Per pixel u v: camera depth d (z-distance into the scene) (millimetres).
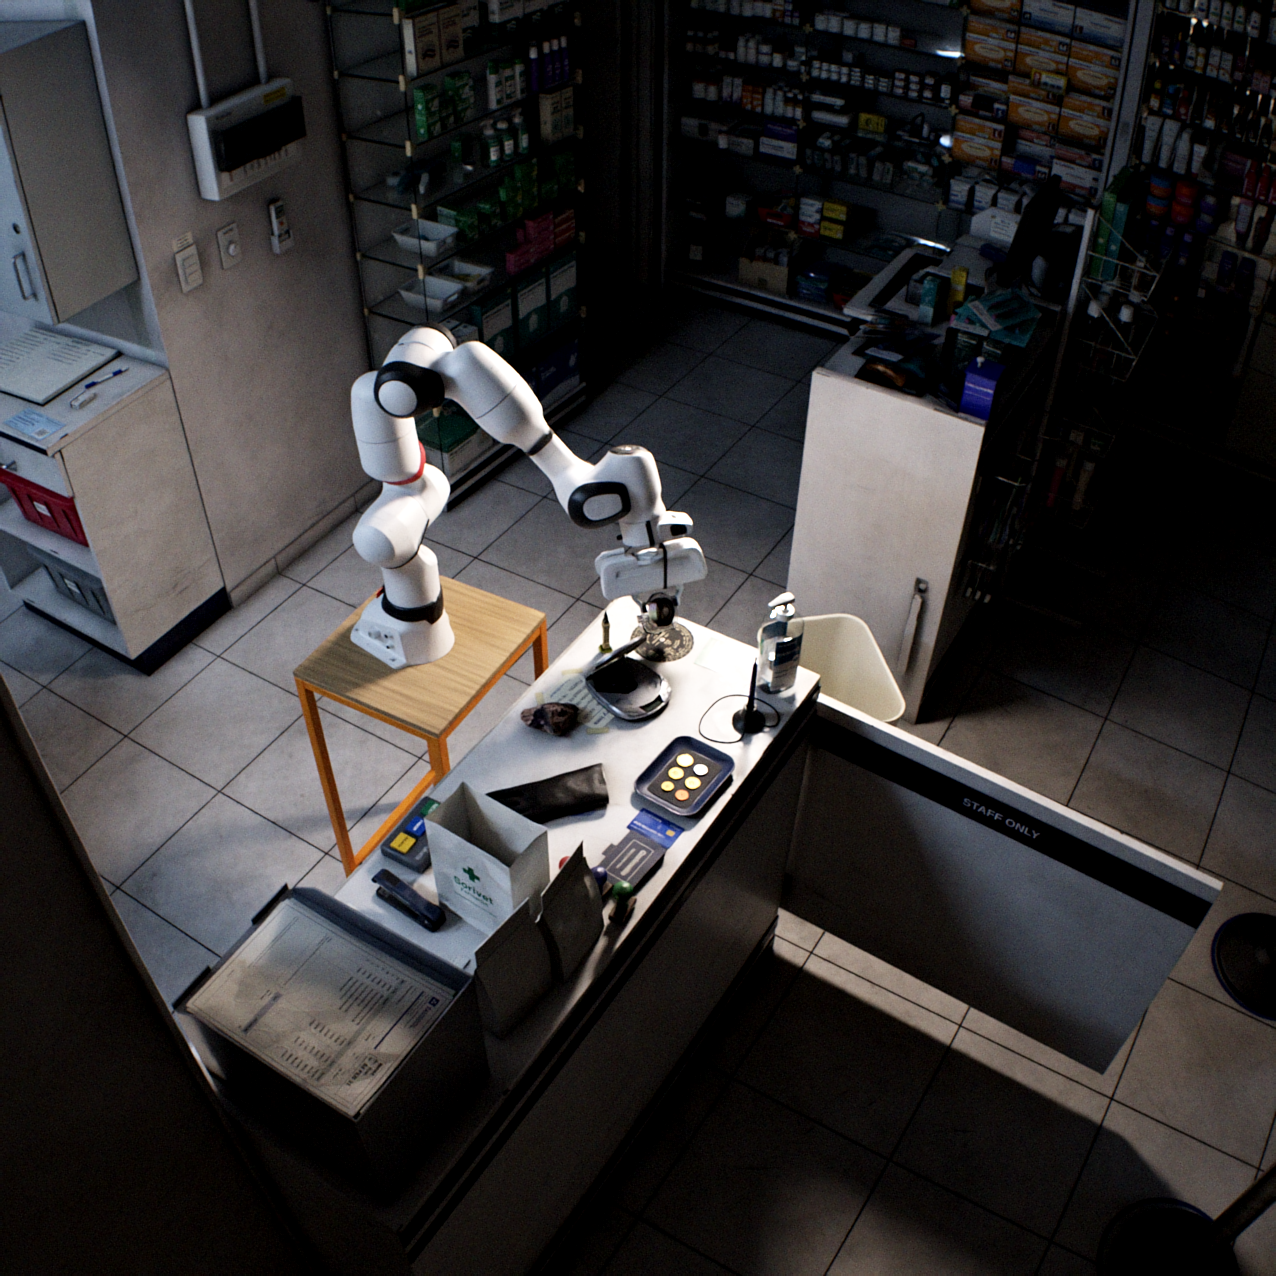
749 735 2223
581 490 2161
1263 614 3805
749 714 2214
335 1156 1611
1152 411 4409
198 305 3241
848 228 4734
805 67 4296
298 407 3785
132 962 1392
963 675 3629
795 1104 2713
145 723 3588
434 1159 1690
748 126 4693
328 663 2547
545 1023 1836
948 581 3096
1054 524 4135
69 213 2771
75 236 2820
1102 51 3593
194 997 1598
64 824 1199
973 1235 2476
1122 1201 2498
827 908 2800
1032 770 3365
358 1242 1831
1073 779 3338
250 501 3784
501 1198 1967
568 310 4292
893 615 3279
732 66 4733
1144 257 2916
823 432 3021
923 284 3027
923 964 2713
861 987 2915
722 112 4739
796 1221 2524
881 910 2683
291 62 3090
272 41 2995
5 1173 1335
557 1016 1844
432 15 3064
